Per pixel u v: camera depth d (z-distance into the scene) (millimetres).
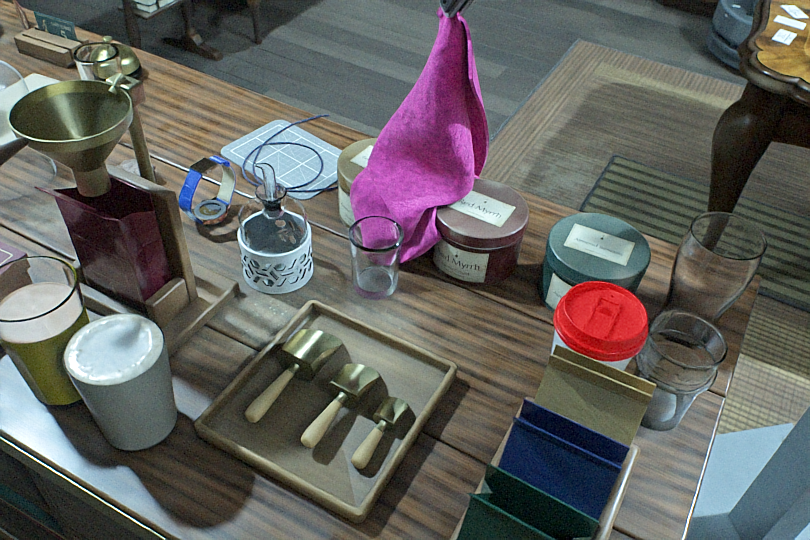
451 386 813
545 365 844
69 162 672
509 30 3507
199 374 803
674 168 2757
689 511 724
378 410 761
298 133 1146
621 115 3006
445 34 792
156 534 676
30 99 689
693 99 3135
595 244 875
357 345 837
